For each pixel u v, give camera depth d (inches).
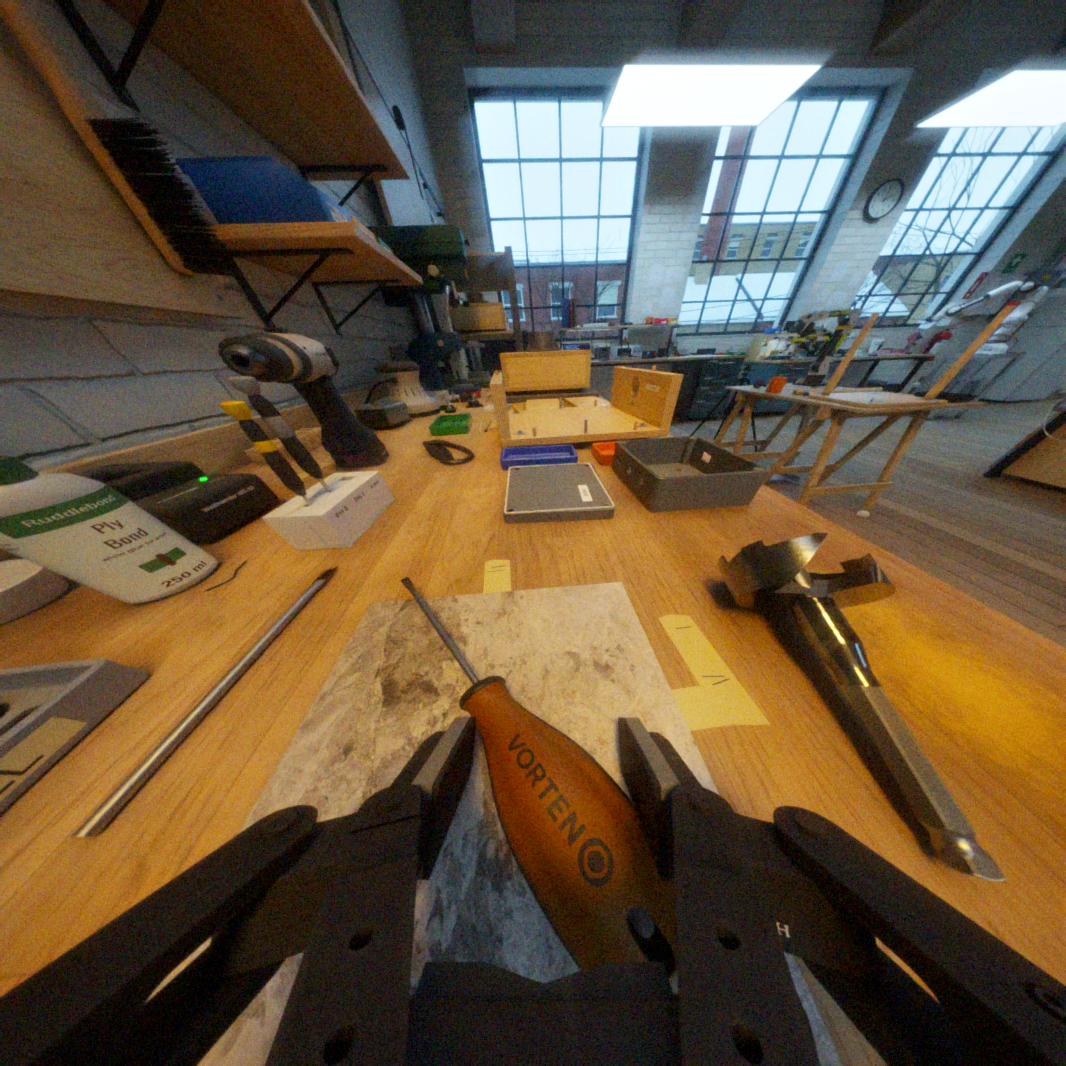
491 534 9.77
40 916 3.28
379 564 8.59
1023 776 3.99
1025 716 4.61
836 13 84.43
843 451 100.78
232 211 16.86
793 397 60.19
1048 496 68.67
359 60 38.89
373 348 38.51
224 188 16.23
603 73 89.40
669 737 4.42
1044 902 3.11
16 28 10.51
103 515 6.45
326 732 4.66
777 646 5.82
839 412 52.89
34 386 11.23
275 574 8.37
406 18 79.69
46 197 11.26
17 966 3.01
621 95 74.06
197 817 3.95
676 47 86.19
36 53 10.88
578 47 84.88
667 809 2.59
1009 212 125.03
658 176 104.05
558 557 8.56
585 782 3.25
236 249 18.95
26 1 11.38
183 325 16.59
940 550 53.17
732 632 6.14
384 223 47.52
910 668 5.34
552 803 3.05
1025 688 4.97
